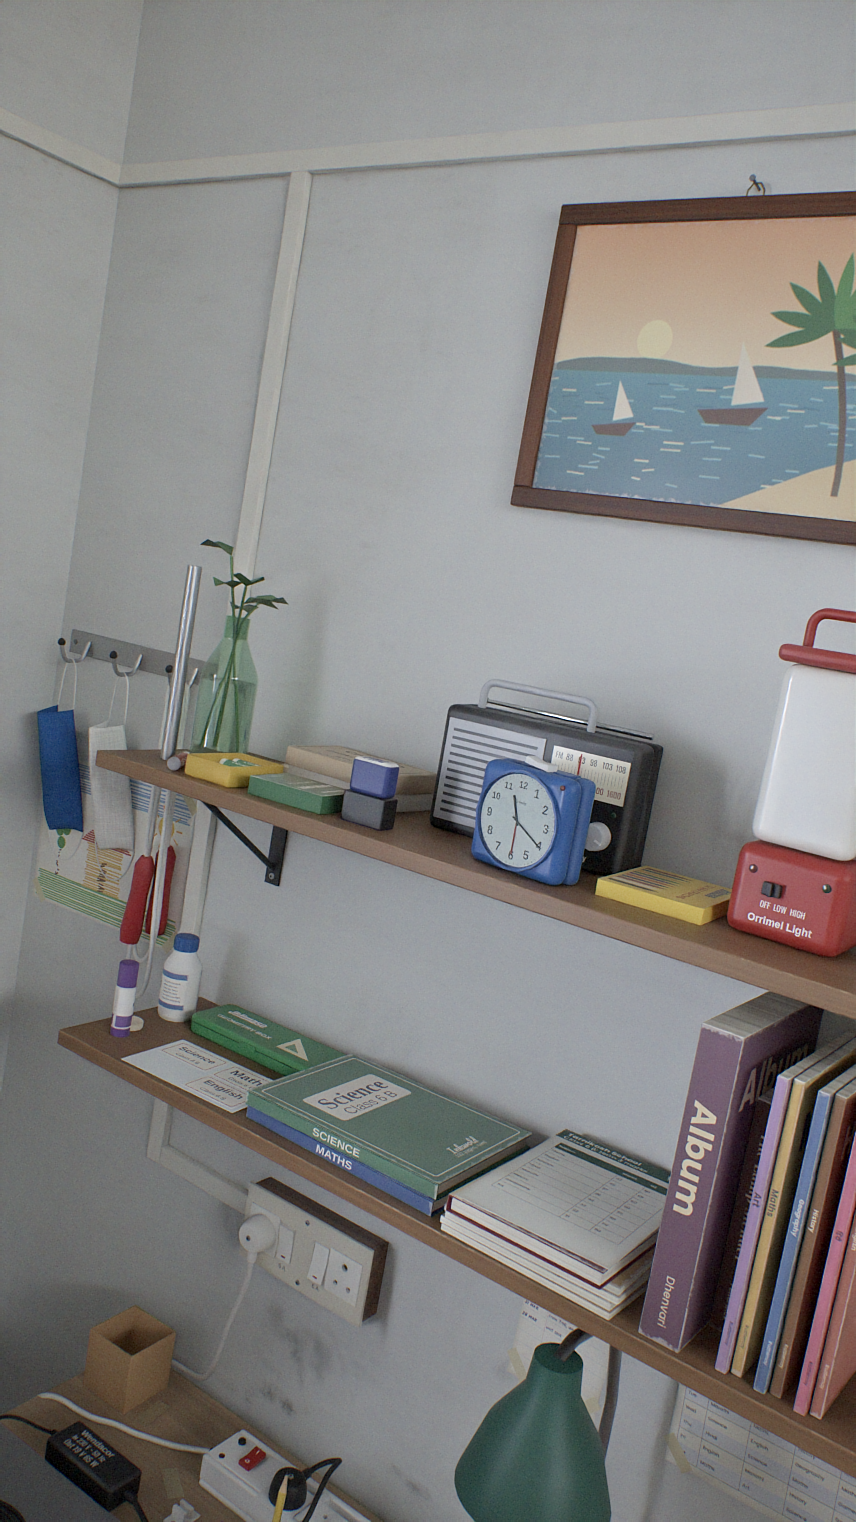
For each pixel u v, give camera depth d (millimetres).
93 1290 1690
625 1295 1002
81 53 1556
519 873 1071
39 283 1577
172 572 1589
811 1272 924
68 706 1710
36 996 1756
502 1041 1306
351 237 1415
